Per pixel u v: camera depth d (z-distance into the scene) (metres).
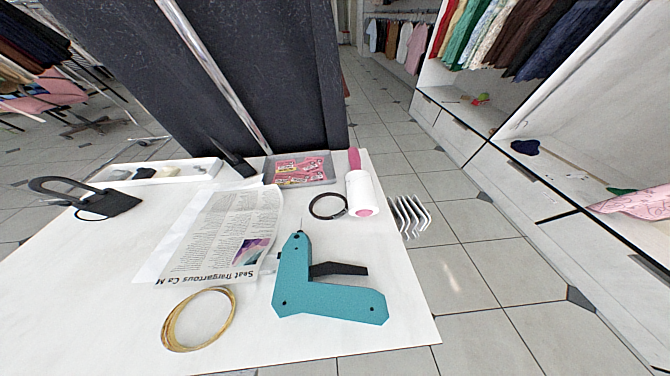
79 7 0.208
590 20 0.726
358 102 2.579
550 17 0.777
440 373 0.647
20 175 1.596
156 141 1.956
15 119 2.564
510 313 0.765
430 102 1.765
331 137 0.395
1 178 1.574
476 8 1.119
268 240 0.249
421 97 1.890
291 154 0.383
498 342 0.701
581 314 0.754
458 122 1.459
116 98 3.107
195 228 0.270
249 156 0.477
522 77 0.930
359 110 2.371
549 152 1.027
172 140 1.960
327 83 0.290
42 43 1.021
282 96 0.325
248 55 0.263
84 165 1.673
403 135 1.866
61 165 1.686
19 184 1.505
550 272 0.875
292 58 0.275
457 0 1.270
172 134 0.366
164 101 0.316
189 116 0.350
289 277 0.195
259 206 0.296
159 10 0.215
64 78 1.732
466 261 0.926
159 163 0.376
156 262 0.235
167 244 0.253
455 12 1.289
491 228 1.058
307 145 0.451
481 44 1.102
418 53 1.965
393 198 1.251
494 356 0.673
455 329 0.733
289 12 0.235
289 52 0.267
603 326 0.724
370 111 2.335
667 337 0.596
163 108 0.324
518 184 1.011
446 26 1.400
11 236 1.134
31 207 1.309
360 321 0.168
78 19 0.216
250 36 0.246
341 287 0.186
